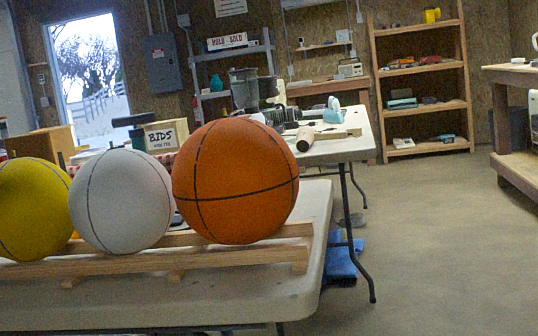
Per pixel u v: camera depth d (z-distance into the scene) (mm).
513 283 2117
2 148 4155
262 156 803
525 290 2039
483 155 4606
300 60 5249
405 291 2217
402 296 2175
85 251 1040
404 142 5003
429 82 5076
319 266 851
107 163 873
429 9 4927
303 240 932
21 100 5755
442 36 4961
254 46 4996
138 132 1174
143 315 783
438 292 2155
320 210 1148
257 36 4972
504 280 2158
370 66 5142
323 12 5107
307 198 1269
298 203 1235
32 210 896
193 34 5378
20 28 5701
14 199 886
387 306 2109
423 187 3853
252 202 792
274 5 5173
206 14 5310
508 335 1745
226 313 757
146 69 5548
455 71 5010
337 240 2877
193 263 868
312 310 751
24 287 926
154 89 5481
